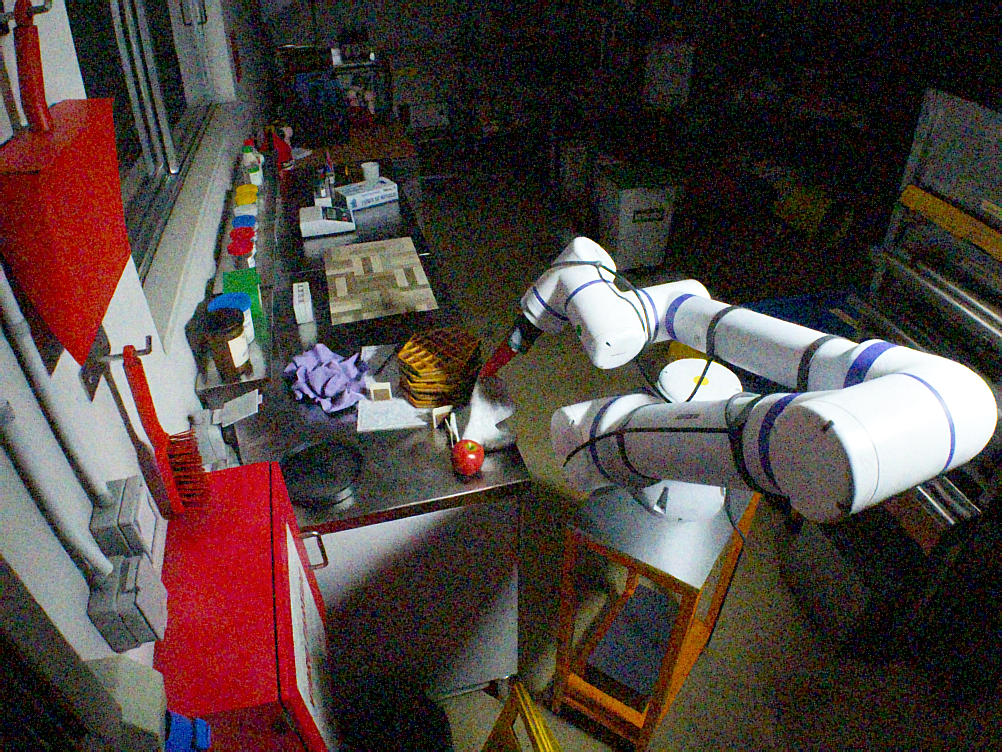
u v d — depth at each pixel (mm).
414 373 1454
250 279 1431
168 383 1052
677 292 1133
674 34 6273
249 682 721
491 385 1387
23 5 500
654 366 3201
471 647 1625
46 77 659
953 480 1923
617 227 3778
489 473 1335
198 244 1460
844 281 3972
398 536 1305
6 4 553
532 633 2030
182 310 1225
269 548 884
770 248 4326
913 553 2018
